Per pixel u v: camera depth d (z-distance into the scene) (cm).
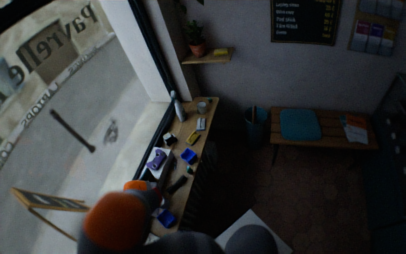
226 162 171.3
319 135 112.5
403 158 71.8
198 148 114.1
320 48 94.0
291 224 115.3
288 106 144.1
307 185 132.6
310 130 116.9
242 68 129.5
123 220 25.0
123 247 22.9
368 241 78.1
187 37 121.3
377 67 82.0
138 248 26.5
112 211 25.2
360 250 76.9
